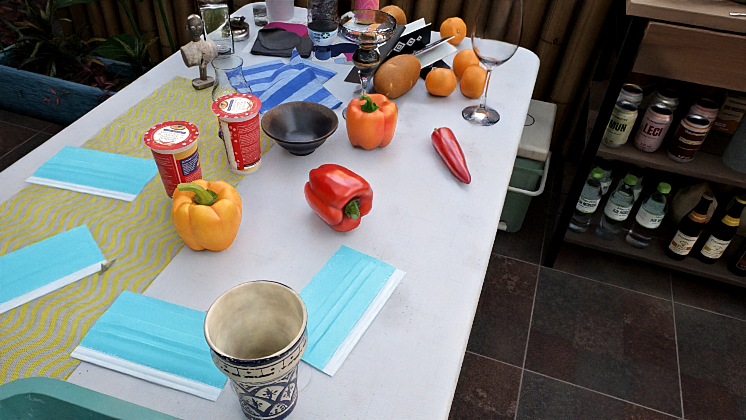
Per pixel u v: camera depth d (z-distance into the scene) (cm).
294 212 77.7
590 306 161.2
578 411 135.7
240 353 52.9
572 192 152.3
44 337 60.4
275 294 50.9
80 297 64.7
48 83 208.7
